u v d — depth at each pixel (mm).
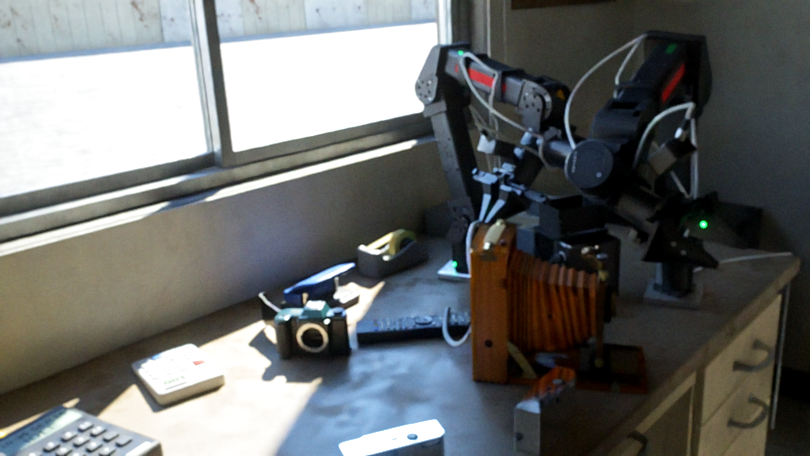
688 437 1283
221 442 958
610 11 2264
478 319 1042
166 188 1324
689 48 1109
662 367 1087
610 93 2351
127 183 1309
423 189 1753
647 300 1301
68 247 1149
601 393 1027
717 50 2235
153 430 993
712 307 1277
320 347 1157
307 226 1504
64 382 1135
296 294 1329
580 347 1143
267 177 1465
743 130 2243
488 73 1294
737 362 1343
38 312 1132
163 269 1278
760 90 2181
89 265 1179
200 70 1383
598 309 1008
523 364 1054
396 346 1195
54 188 1217
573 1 2069
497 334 1042
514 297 1039
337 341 1165
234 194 1360
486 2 1831
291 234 1477
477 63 1309
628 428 974
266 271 1446
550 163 1247
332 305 1328
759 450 1580
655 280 1368
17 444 904
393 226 1697
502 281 1035
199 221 1315
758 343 1413
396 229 1706
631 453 1372
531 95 1224
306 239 1508
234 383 1105
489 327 1041
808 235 2193
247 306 1383
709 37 2241
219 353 1203
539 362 1105
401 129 1752
